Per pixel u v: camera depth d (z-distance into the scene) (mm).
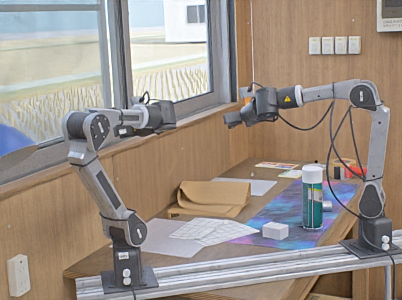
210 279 1508
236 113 1780
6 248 1477
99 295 1451
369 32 2571
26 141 1011
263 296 1469
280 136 2828
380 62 2576
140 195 2032
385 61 2567
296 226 1937
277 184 2427
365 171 2431
